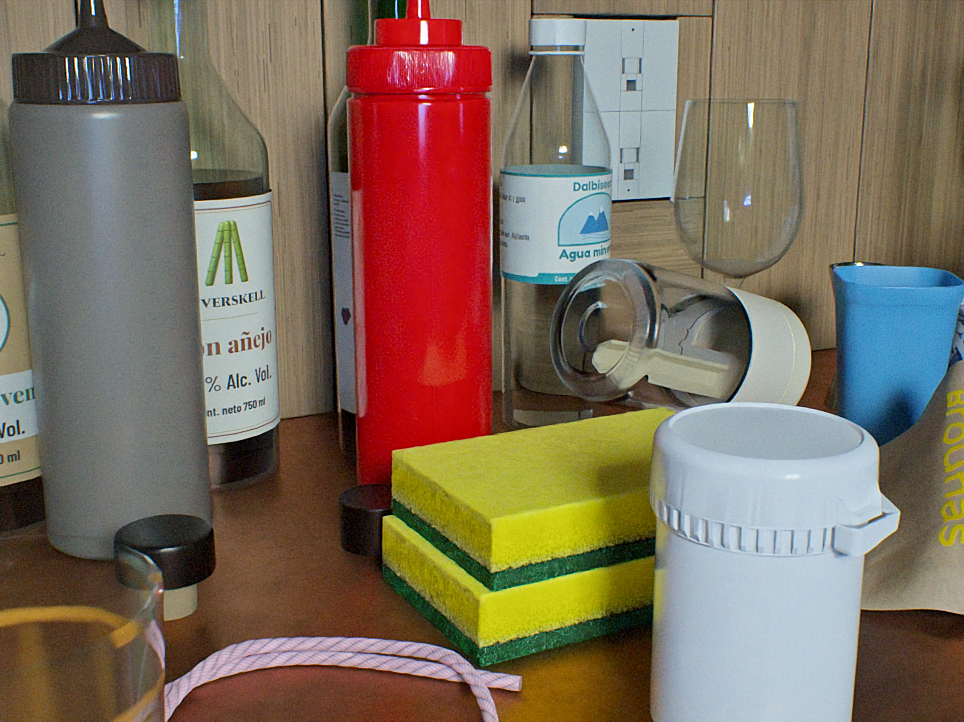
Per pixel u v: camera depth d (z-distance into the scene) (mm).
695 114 821
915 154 911
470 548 452
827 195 884
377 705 418
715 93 824
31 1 634
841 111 872
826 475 355
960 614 485
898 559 504
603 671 441
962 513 494
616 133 789
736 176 846
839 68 863
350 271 635
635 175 802
